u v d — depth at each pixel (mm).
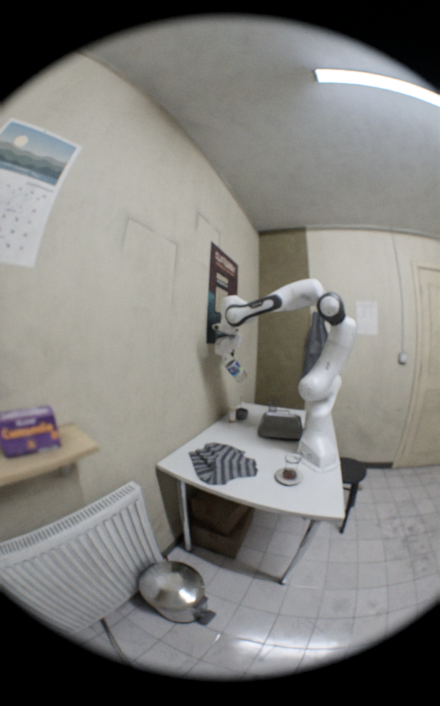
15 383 258
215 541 724
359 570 410
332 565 520
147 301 644
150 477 650
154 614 246
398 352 1311
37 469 189
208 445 820
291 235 1714
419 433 1161
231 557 690
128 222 514
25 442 205
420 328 1186
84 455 290
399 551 393
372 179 778
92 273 437
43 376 328
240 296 1448
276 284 1809
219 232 1089
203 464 698
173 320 781
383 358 1381
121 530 372
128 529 397
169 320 758
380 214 1121
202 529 748
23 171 151
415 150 341
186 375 881
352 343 629
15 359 260
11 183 140
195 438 923
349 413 1520
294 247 1710
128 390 583
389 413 1338
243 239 1467
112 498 407
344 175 849
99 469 449
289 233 1721
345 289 1522
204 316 1000
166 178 620
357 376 1495
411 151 369
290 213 1473
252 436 966
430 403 1125
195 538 771
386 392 1362
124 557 343
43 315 323
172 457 732
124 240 516
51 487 290
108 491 462
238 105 465
